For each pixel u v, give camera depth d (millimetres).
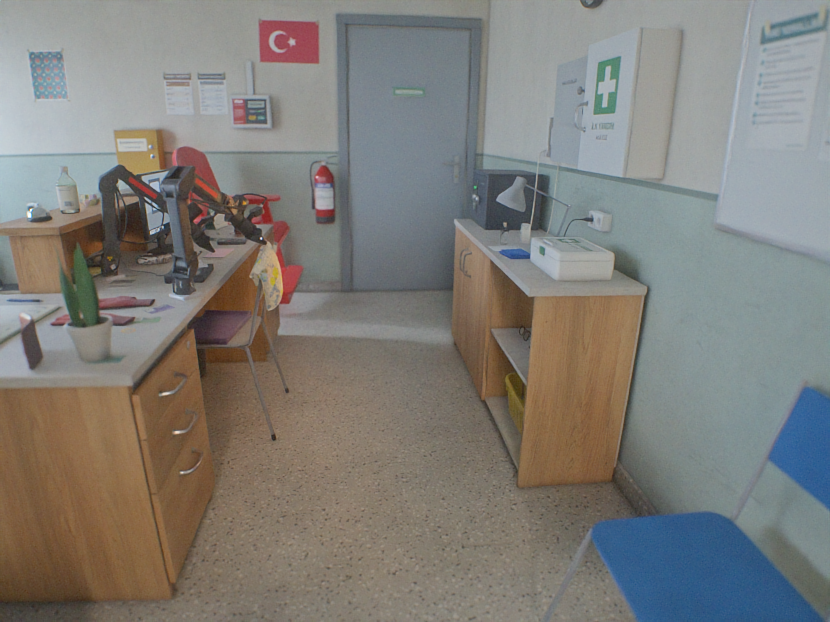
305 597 1528
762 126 1250
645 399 1861
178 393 1576
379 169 4241
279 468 2135
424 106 4119
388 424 2482
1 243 4117
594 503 1955
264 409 2290
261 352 3115
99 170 4026
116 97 3871
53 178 4005
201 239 2154
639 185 1874
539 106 2916
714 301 1474
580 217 2403
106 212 1974
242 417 2513
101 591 1465
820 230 1092
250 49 3868
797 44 1125
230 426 2432
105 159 4005
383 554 1701
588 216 2316
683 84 1585
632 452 1955
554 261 1860
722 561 1093
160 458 1411
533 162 3047
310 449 2271
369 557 1688
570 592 1559
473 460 2216
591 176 2274
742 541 1149
